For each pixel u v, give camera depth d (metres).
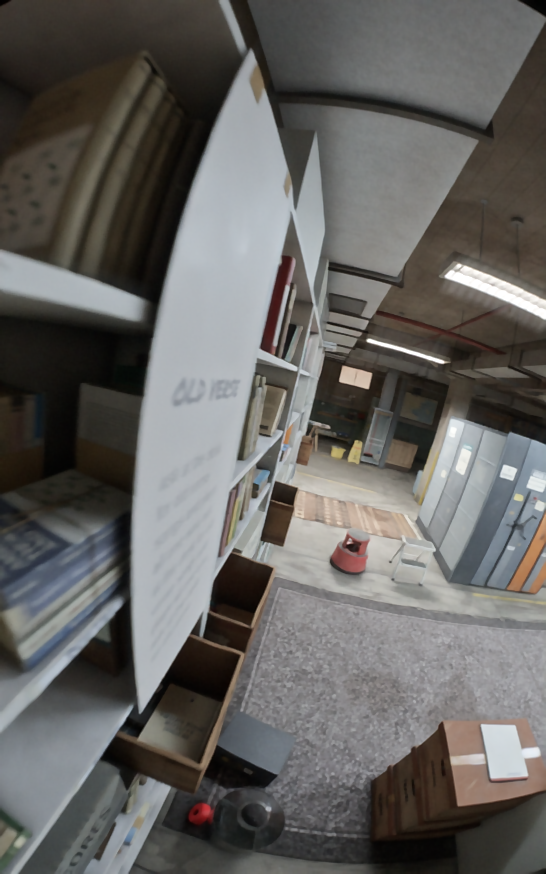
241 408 0.516
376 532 4.352
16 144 0.137
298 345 1.248
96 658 0.365
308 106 0.458
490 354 4.265
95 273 0.190
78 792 0.217
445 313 3.502
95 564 0.230
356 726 1.407
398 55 0.239
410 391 10.198
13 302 0.137
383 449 8.365
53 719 0.258
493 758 0.600
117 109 0.124
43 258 0.151
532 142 0.586
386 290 1.761
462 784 0.530
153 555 0.308
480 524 3.040
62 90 0.118
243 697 1.557
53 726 0.248
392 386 8.130
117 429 0.334
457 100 0.298
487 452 3.191
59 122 0.126
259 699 1.561
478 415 9.775
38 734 0.226
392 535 4.340
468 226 1.497
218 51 0.134
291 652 2.012
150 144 0.172
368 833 0.684
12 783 0.141
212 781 0.963
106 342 0.521
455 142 0.428
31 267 0.106
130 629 0.402
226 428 0.462
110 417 0.333
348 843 0.638
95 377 0.521
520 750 0.594
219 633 0.715
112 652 0.352
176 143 0.202
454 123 0.360
